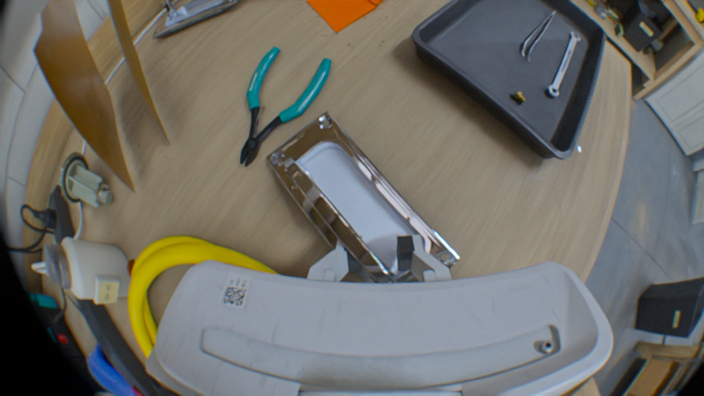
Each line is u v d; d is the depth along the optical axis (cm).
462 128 20.8
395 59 23.4
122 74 22.5
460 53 23.7
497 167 19.5
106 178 16.5
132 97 21.0
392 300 8.8
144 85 17.6
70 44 8.2
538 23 26.7
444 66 20.8
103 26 18.6
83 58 11.6
